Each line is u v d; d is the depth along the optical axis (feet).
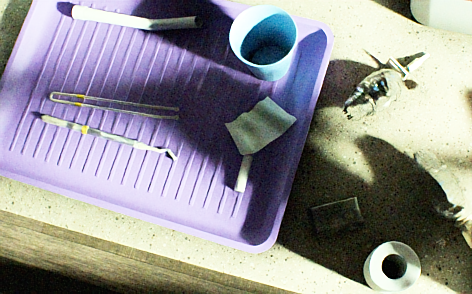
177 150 2.137
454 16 1.986
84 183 2.154
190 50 2.230
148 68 2.231
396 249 1.730
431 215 1.980
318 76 2.074
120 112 2.202
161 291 5.017
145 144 2.142
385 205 2.008
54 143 2.207
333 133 2.092
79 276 5.139
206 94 2.179
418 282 1.933
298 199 2.052
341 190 2.040
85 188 2.138
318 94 2.058
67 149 2.198
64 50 2.301
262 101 2.123
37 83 2.278
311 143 2.094
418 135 2.051
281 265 2.005
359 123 2.089
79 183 2.154
